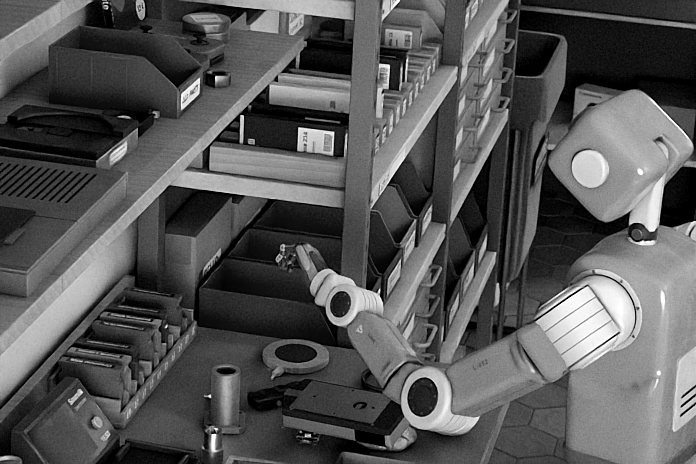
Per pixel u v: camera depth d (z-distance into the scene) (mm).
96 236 1989
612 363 2375
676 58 5997
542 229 5927
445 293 4199
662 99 5754
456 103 3618
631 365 2359
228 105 2427
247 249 3302
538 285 5507
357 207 2883
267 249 3304
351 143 2849
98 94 2377
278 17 3325
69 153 2142
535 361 2295
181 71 2452
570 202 6169
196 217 3114
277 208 3439
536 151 4720
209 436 2531
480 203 4646
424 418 2388
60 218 1955
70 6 1811
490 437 2665
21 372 2615
